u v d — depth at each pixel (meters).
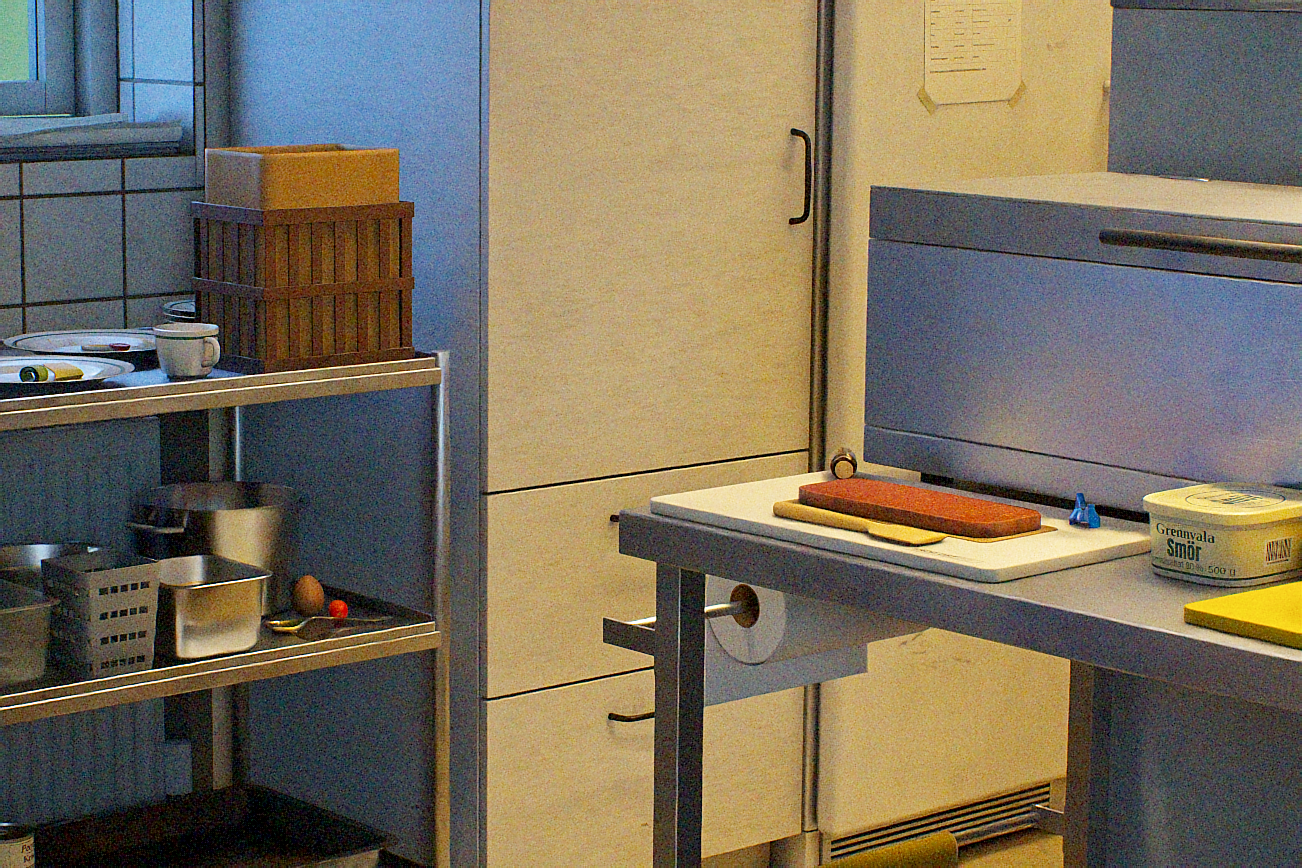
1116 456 2.528
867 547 2.377
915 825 4.528
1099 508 2.613
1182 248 2.400
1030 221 2.575
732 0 4.060
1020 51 4.378
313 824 4.048
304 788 4.269
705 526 2.508
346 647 3.733
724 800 4.245
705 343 4.107
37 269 4.070
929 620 2.311
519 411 3.898
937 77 4.265
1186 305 2.455
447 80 3.857
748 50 4.092
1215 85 2.855
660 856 2.621
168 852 4.014
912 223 2.682
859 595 2.367
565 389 3.946
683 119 4.027
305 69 4.095
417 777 4.056
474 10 3.800
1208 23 2.854
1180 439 2.474
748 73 4.098
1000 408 2.623
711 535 2.493
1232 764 2.919
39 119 4.193
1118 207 2.500
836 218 4.201
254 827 4.135
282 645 3.738
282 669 3.669
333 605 3.870
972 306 2.636
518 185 3.848
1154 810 3.000
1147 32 2.911
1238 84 2.835
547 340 3.915
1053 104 4.444
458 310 3.886
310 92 4.091
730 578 2.481
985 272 2.621
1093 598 2.237
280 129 4.155
